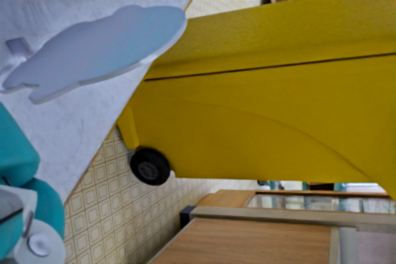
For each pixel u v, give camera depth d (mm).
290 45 1133
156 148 1567
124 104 369
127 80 377
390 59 1037
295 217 1864
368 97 1131
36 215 86
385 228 1682
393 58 1033
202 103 1362
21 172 81
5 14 244
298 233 1717
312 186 3789
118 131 1575
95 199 1416
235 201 2240
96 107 328
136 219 1680
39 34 271
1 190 60
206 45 1378
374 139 1200
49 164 274
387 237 1687
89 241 1375
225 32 1493
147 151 1564
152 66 1315
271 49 1148
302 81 1171
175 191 2069
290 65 1145
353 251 1742
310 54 1101
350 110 1172
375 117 1158
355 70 1084
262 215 1935
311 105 1206
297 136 1307
